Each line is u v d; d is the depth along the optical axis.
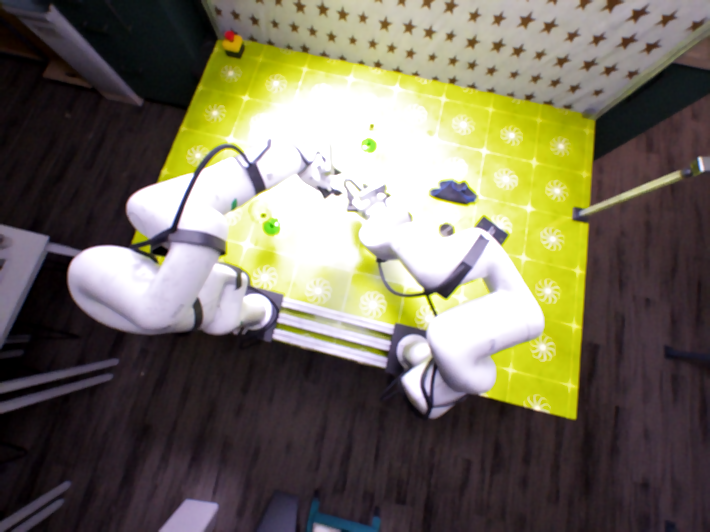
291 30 1.104
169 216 0.341
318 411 1.659
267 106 1.132
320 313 0.930
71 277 0.355
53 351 1.716
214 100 1.135
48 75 1.996
